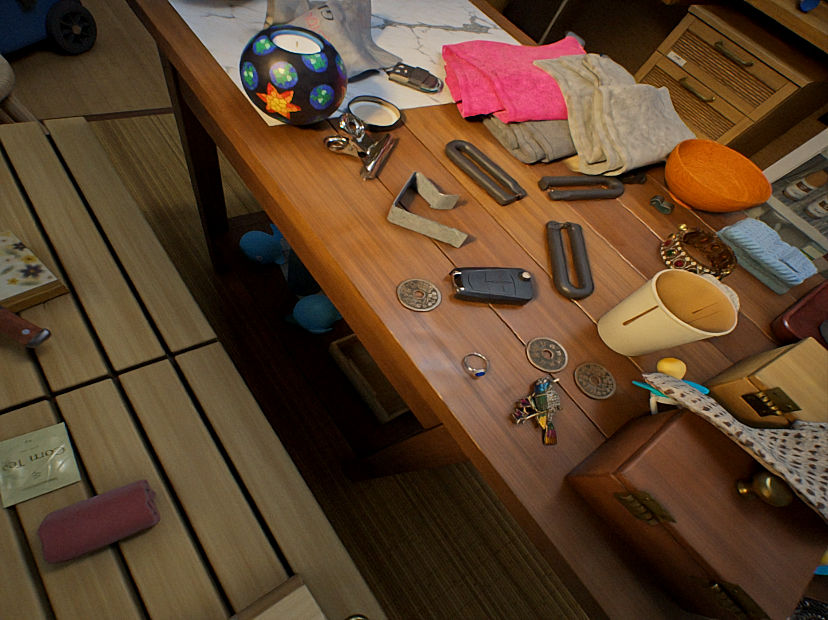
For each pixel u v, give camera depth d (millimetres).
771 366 328
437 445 423
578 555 273
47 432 478
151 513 427
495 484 300
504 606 868
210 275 1099
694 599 258
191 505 479
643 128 489
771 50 1152
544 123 484
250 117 414
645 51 1791
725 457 273
